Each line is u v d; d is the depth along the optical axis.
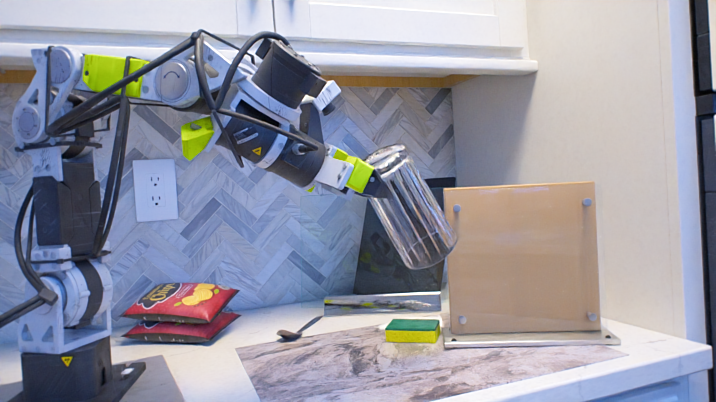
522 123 1.069
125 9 0.757
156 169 1.062
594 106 0.891
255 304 1.137
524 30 1.032
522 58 1.027
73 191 0.608
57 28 0.732
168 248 1.074
